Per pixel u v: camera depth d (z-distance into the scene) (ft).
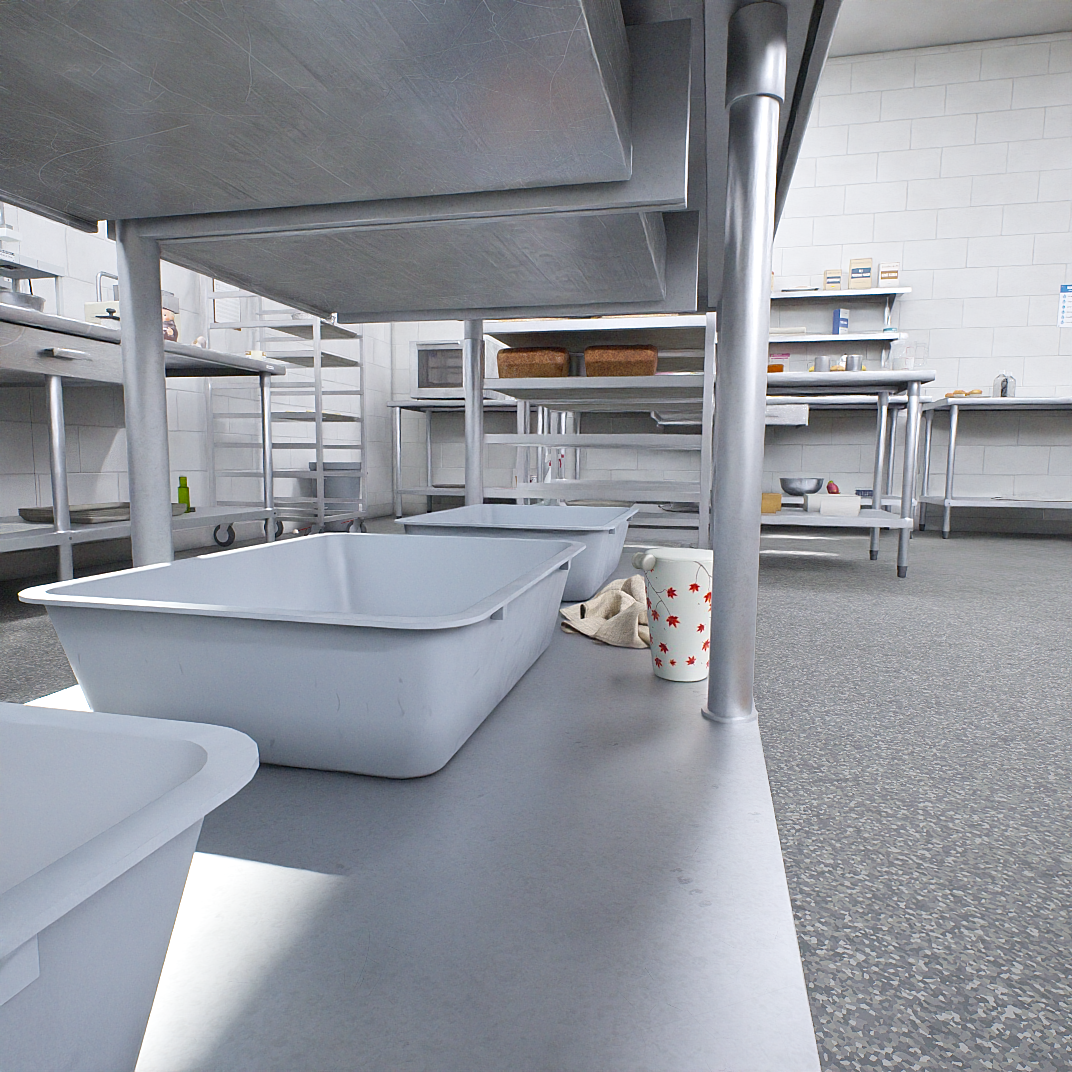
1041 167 16.082
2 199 2.201
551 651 2.969
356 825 1.552
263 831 1.524
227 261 2.975
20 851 0.947
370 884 1.338
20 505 9.408
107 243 10.602
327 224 2.353
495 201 2.210
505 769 1.838
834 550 13.220
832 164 17.030
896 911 2.616
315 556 3.190
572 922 1.234
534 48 1.409
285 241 2.690
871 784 3.643
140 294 2.526
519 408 8.313
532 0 1.262
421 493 17.741
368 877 1.361
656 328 6.442
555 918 1.245
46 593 1.854
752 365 2.076
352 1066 0.939
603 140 1.812
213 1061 0.945
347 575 3.327
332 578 3.287
